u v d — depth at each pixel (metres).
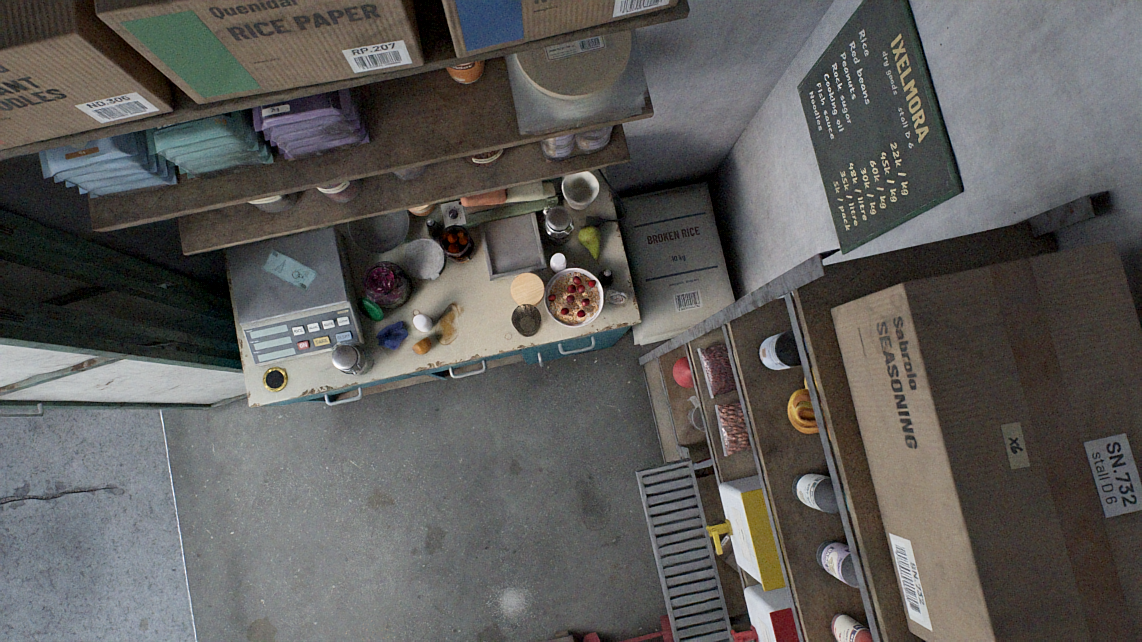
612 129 1.656
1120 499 0.826
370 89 1.321
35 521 2.848
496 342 2.071
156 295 1.830
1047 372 0.843
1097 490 0.828
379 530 2.847
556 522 2.852
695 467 2.374
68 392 1.914
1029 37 1.058
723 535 2.360
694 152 2.438
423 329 2.003
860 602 1.421
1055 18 1.004
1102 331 0.849
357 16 0.829
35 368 1.577
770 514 1.466
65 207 1.783
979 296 0.854
